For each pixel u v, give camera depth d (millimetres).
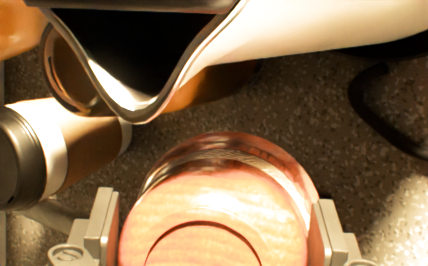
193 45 251
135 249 276
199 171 288
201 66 269
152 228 274
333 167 478
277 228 277
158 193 284
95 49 283
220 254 274
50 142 486
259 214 275
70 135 500
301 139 486
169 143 546
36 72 603
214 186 278
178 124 538
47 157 482
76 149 503
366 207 472
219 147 322
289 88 483
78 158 506
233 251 273
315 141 481
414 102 440
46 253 645
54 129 493
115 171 581
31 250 655
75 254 250
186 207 273
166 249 276
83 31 285
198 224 274
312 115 478
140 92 278
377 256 475
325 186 484
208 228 273
